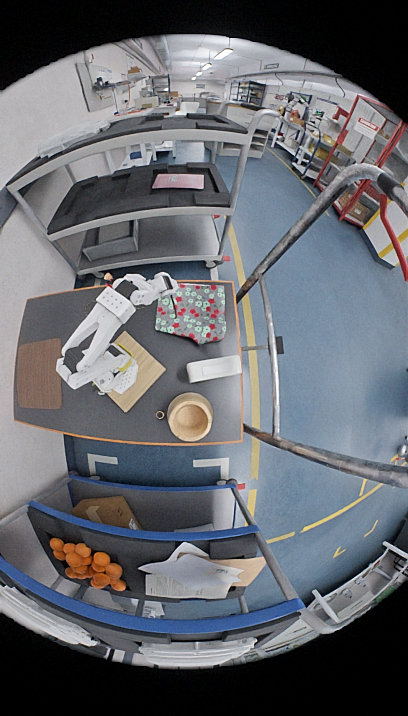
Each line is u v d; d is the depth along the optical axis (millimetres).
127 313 262
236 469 885
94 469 881
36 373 493
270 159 1645
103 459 897
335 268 1160
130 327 524
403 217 534
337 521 717
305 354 1012
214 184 638
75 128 212
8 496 326
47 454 658
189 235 962
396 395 923
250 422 940
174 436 464
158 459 903
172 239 956
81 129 231
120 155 1246
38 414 470
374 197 775
